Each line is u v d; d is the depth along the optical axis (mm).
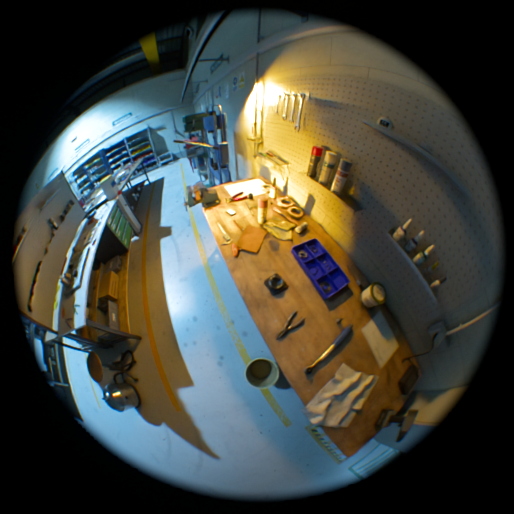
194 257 1870
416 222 370
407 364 395
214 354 1195
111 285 1159
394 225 486
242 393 969
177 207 2555
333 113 461
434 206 261
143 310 1370
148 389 808
